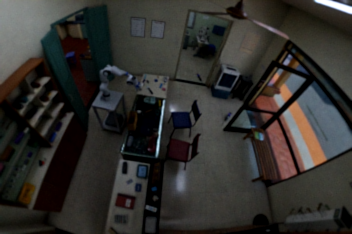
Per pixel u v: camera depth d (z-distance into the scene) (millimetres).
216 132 3405
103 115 3176
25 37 1094
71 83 2167
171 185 2470
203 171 2736
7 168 1034
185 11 2753
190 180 2583
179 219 2096
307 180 1710
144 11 2777
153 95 2588
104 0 2520
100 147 2682
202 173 2706
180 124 2846
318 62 1747
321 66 1691
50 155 1591
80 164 2372
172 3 2624
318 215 1134
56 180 1678
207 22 5247
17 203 1047
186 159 2397
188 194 2404
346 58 1249
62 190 1813
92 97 3457
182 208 2227
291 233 1231
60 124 1882
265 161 2604
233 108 4054
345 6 496
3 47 863
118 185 1664
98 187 2195
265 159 2620
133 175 1788
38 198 1261
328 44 1521
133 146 2106
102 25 2655
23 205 1085
